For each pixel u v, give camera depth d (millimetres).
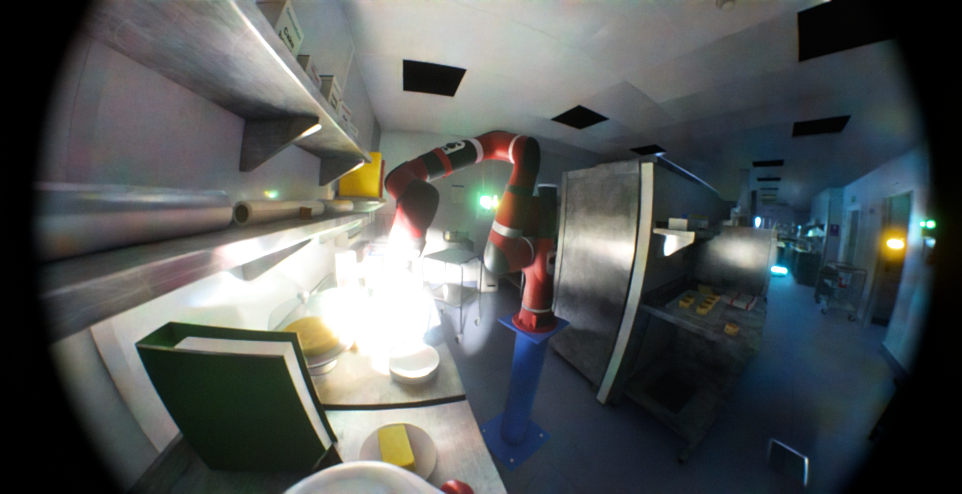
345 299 788
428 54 1291
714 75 869
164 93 122
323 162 985
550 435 913
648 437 745
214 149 278
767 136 1208
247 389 156
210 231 194
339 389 416
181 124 176
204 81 172
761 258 787
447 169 624
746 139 1469
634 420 903
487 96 1983
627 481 525
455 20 956
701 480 371
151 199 88
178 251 101
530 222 802
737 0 340
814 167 1202
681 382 908
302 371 247
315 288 905
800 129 814
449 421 389
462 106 2242
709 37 614
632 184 1133
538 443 863
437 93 1932
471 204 3535
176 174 185
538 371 834
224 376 139
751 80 719
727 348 900
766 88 696
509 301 3102
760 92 763
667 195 1082
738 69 704
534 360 816
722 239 1084
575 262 1623
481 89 1843
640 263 1065
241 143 371
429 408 423
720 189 4535
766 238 762
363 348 624
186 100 172
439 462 275
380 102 2040
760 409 544
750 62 600
